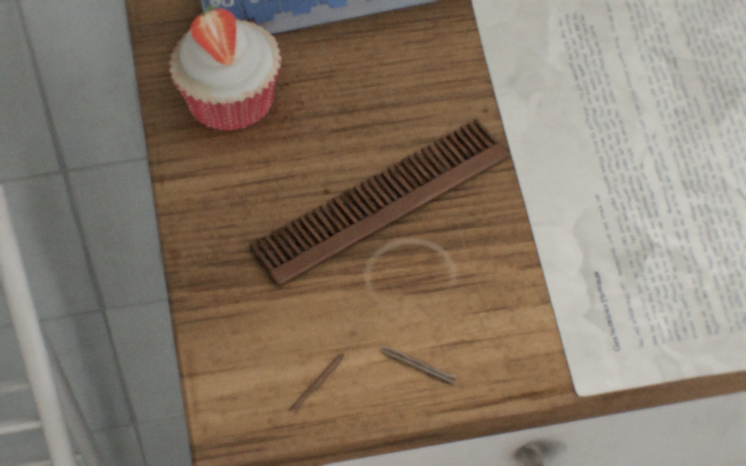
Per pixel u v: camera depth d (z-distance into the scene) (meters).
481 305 1.208
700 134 1.272
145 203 1.622
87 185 1.589
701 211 1.240
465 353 1.190
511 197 1.251
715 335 1.190
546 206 1.245
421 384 1.179
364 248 1.234
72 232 1.638
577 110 1.286
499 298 1.210
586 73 1.302
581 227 1.236
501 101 1.292
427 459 1.262
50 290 1.700
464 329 1.199
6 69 1.459
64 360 1.792
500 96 1.294
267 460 1.163
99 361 1.804
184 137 1.286
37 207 1.602
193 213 1.253
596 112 1.285
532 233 1.236
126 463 1.964
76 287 1.703
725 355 1.182
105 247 1.662
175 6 1.347
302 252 1.234
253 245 1.234
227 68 1.246
